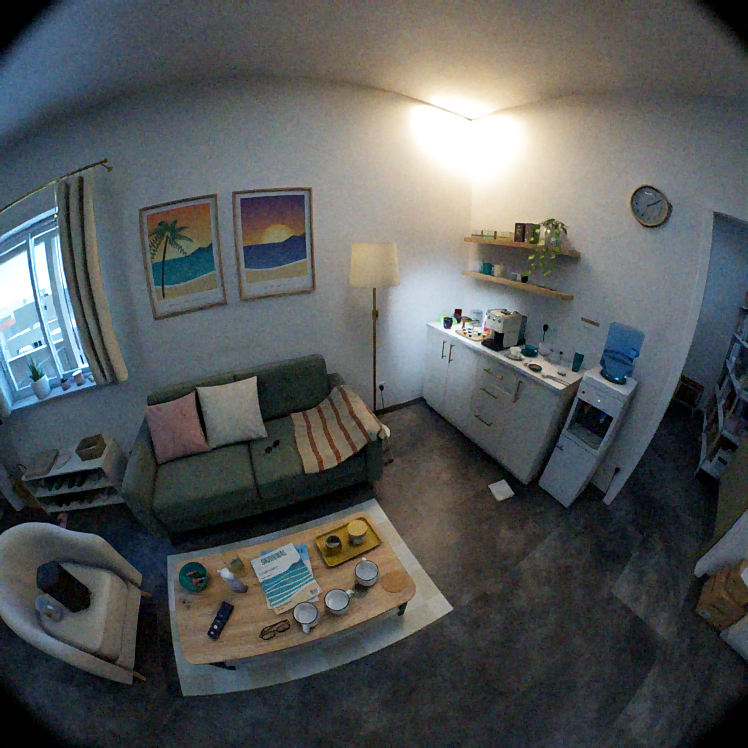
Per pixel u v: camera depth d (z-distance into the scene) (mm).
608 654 573
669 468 1621
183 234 1318
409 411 2736
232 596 774
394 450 2231
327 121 1389
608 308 1376
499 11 436
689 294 850
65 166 637
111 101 600
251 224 1506
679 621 485
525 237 1680
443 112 1666
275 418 2015
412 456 2165
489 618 985
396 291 2219
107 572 657
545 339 1898
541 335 1925
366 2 485
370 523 1172
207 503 1216
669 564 868
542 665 670
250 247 1567
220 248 1465
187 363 1653
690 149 497
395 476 1973
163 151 1006
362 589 874
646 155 771
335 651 862
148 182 1052
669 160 656
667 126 543
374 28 692
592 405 1318
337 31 704
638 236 1047
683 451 1753
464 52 843
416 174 1848
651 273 1044
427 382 2657
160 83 717
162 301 1412
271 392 1811
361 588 878
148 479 1175
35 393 984
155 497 1127
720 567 509
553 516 1518
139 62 441
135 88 634
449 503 1729
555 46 555
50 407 1115
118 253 1134
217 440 1524
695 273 781
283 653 751
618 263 1229
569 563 1174
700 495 1215
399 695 658
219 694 530
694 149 473
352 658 833
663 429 2137
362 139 1552
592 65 571
